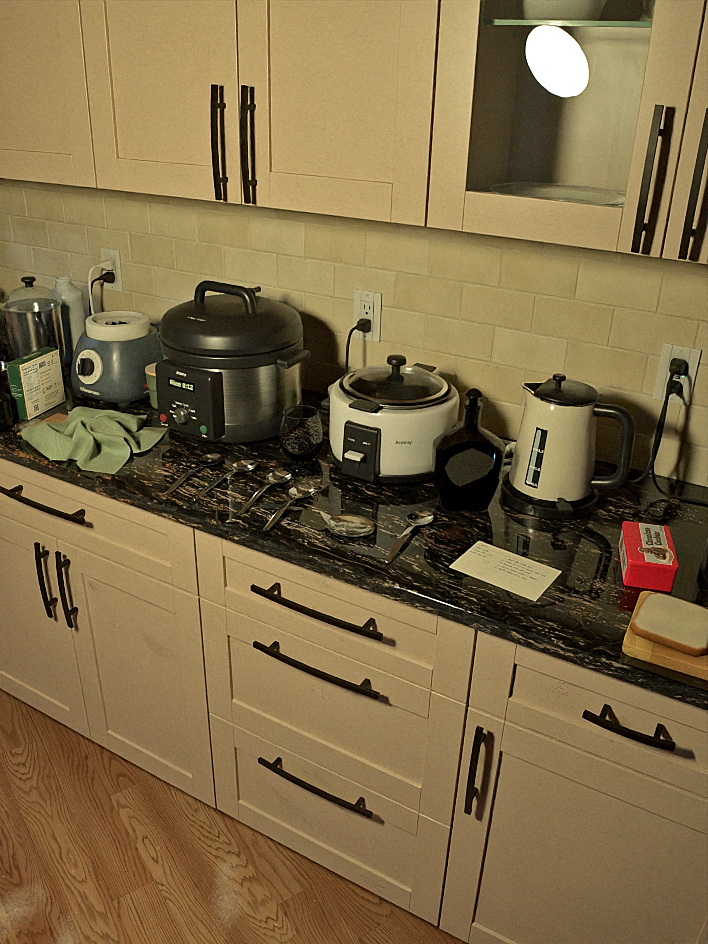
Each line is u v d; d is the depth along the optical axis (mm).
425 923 1678
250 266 1914
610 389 1584
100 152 1593
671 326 1478
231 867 1786
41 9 1540
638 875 1249
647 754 1143
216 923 1663
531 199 1202
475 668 1245
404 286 1728
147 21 1429
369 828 1549
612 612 1182
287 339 1610
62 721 2008
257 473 1556
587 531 1393
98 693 1860
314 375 1942
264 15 1303
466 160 1229
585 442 1390
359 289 1784
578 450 1389
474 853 1412
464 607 1184
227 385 1587
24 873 1748
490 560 1300
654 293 1471
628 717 1144
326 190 1371
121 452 1607
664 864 1214
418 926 1671
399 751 1419
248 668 1546
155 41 1437
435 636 1272
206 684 1632
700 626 1106
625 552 1265
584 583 1248
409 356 1788
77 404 1845
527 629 1140
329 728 1492
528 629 1140
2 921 1642
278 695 1531
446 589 1224
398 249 1701
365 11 1224
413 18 1184
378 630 1330
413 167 1276
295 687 1496
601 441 1635
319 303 1855
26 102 1654
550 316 1589
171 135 1499
